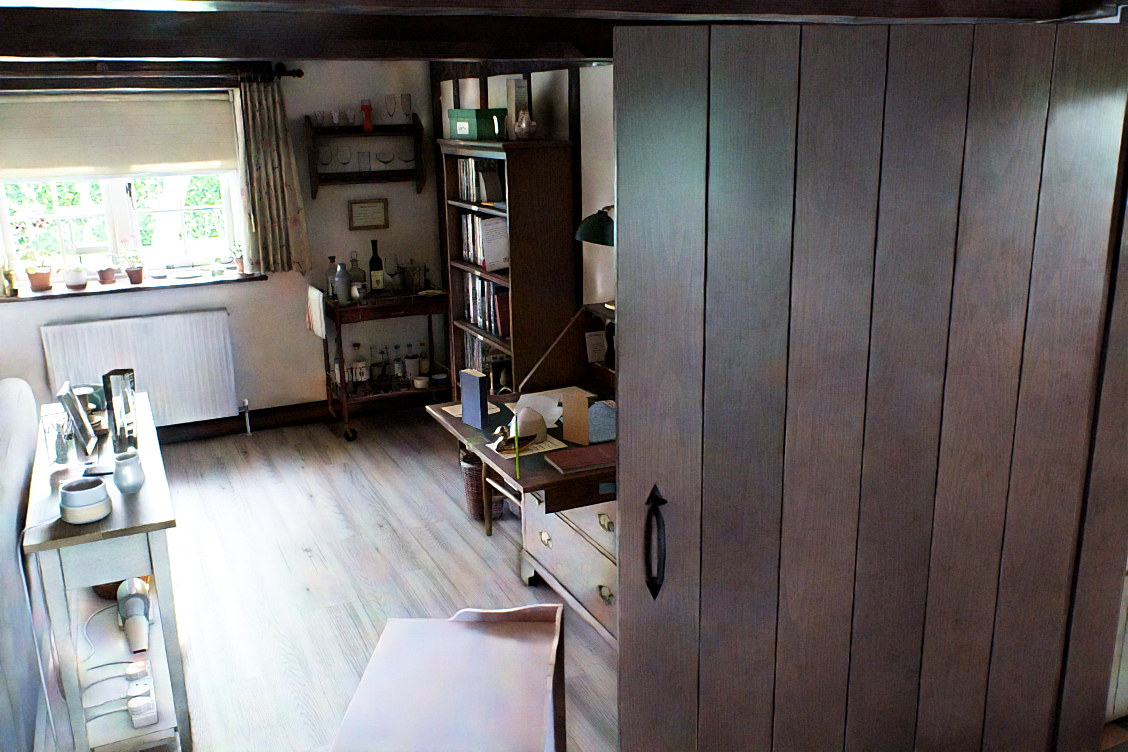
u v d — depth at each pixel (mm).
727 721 2101
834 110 1803
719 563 1999
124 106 5372
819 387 1941
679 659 2038
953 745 2237
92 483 2582
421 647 2620
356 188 5720
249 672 3296
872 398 1970
